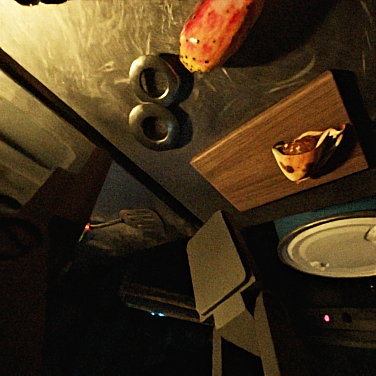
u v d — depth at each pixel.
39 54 0.245
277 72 0.214
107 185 0.416
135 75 0.232
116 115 0.289
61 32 0.223
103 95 0.270
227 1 0.147
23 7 0.212
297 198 0.347
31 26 0.224
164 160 0.337
